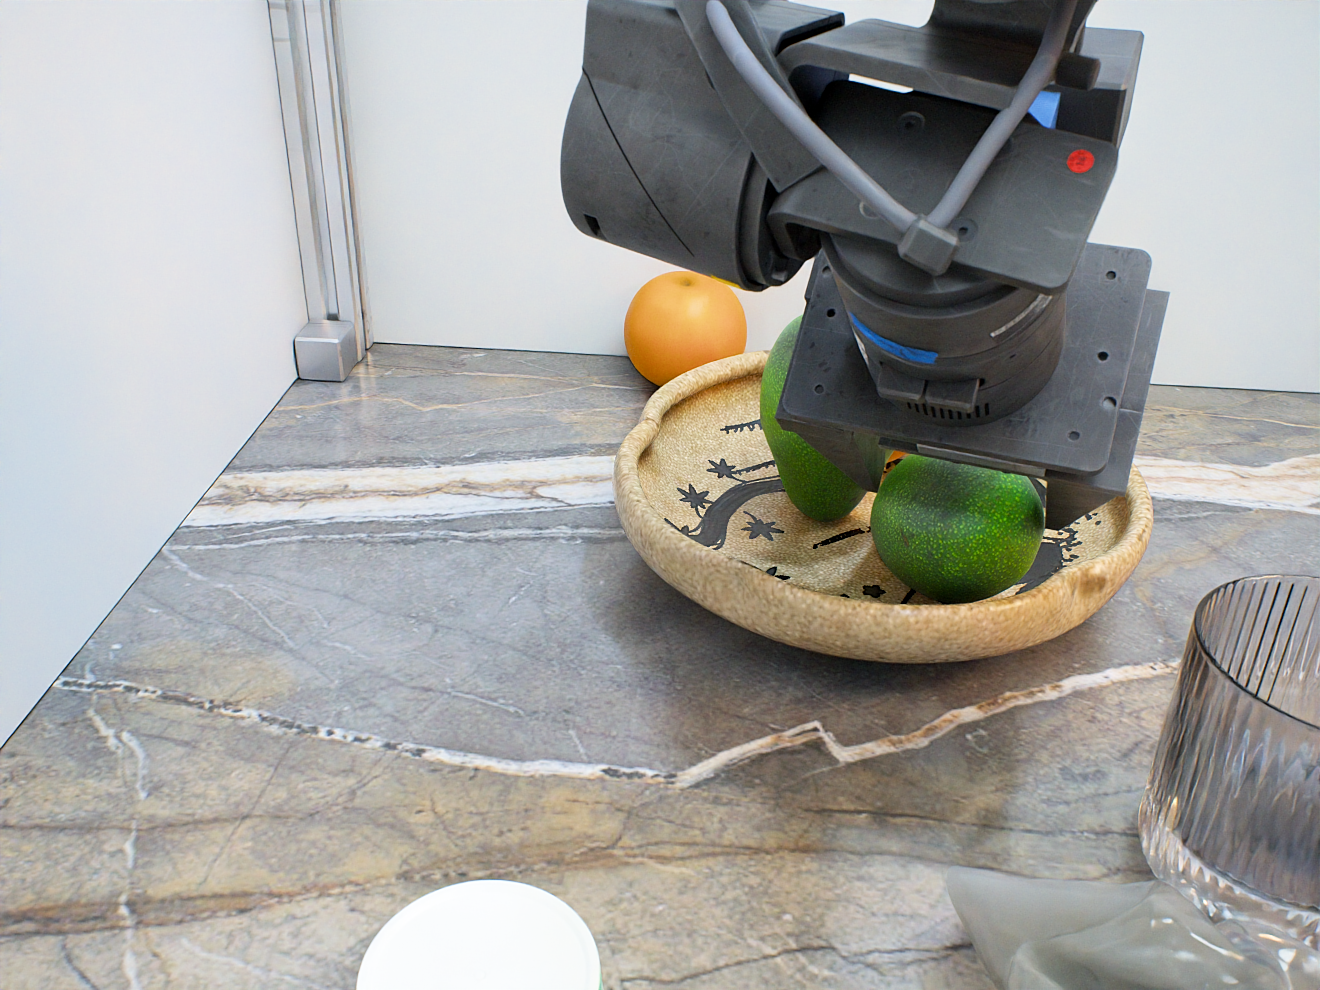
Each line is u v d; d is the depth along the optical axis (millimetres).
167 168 537
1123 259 378
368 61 676
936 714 467
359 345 732
